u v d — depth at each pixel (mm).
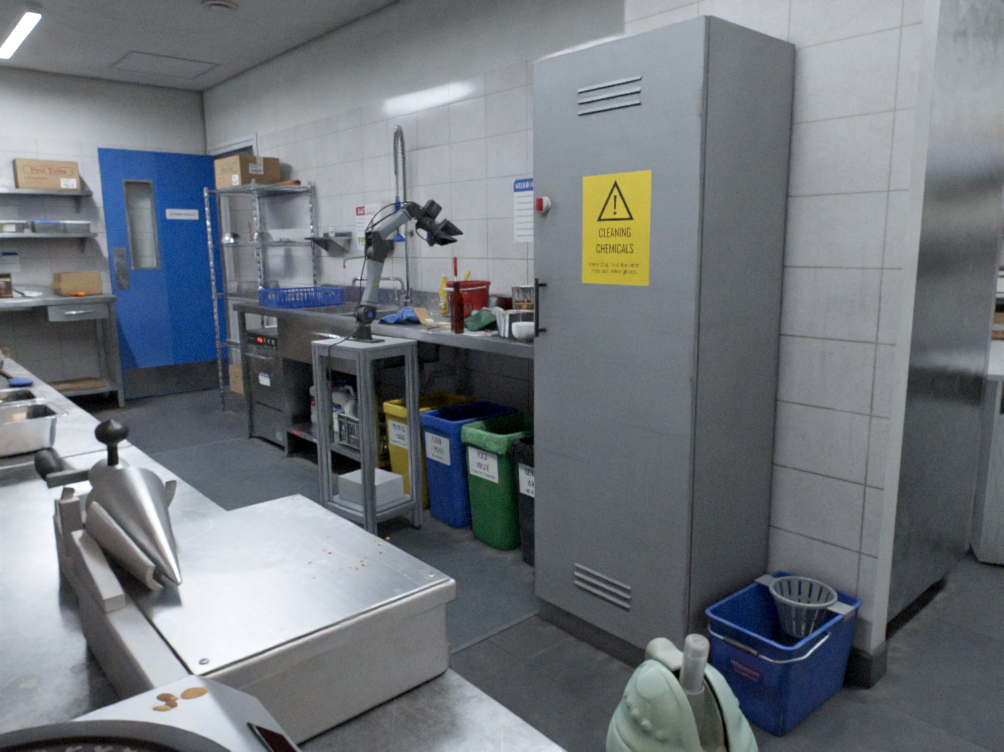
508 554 2985
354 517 3089
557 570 2350
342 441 3934
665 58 1813
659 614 2051
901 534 2175
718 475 2009
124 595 564
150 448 4619
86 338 5952
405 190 4129
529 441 2887
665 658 343
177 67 5442
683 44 1770
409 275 4221
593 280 2081
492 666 2198
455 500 3230
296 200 5235
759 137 1936
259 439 4801
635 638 2131
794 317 2114
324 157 4855
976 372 2469
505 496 2961
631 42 1883
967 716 1945
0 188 5245
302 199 5164
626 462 2073
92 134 5802
